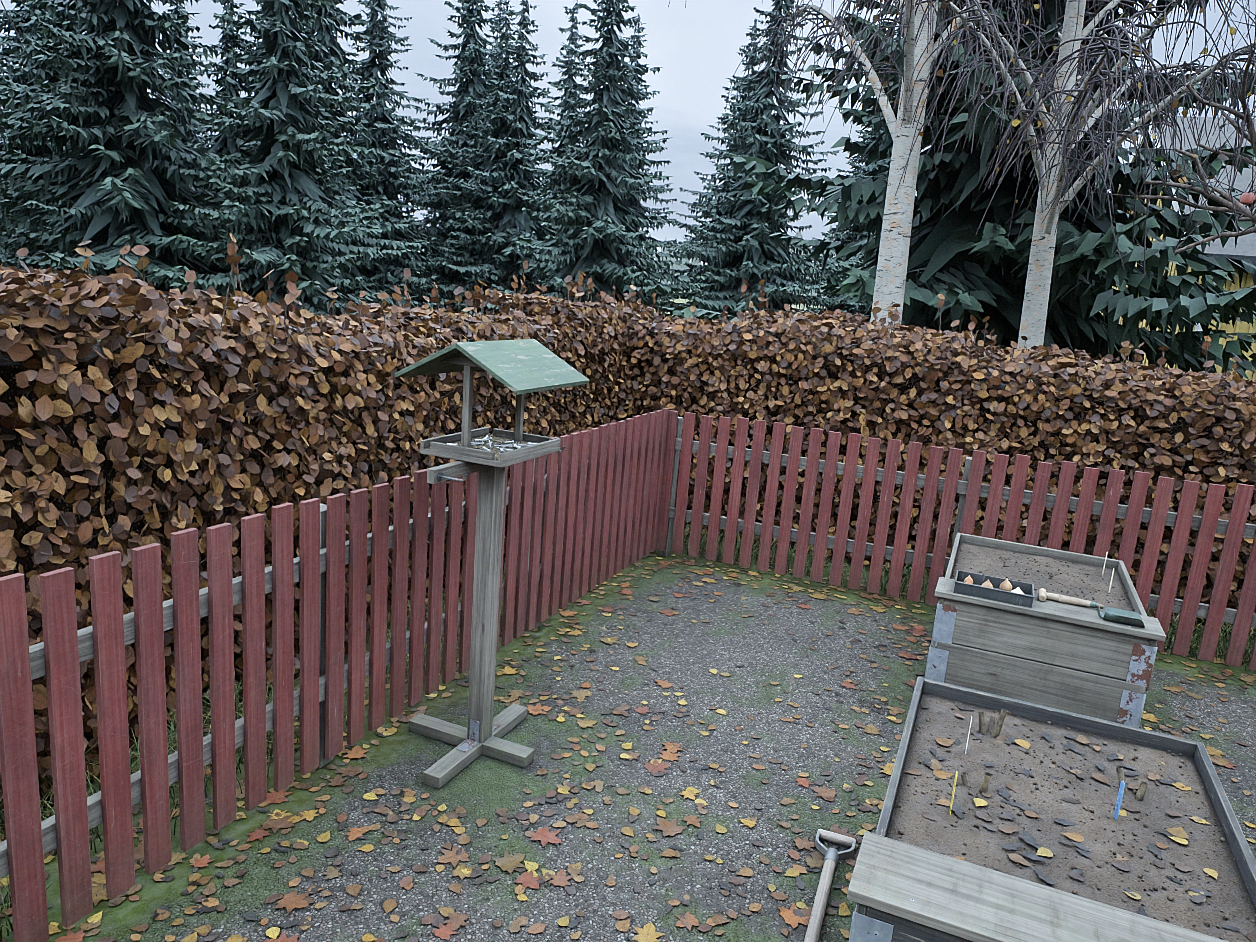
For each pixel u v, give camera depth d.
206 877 2.488
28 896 2.079
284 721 2.789
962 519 4.972
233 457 3.257
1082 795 2.275
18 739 1.997
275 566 2.655
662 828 2.882
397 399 4.279
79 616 2.761
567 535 4.497
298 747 3.189
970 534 4.968
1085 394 5.210
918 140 7.107
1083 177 7.128
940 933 1.691
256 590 2.593
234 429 3.218
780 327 5.849
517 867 2.636
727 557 5.584
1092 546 5.317
